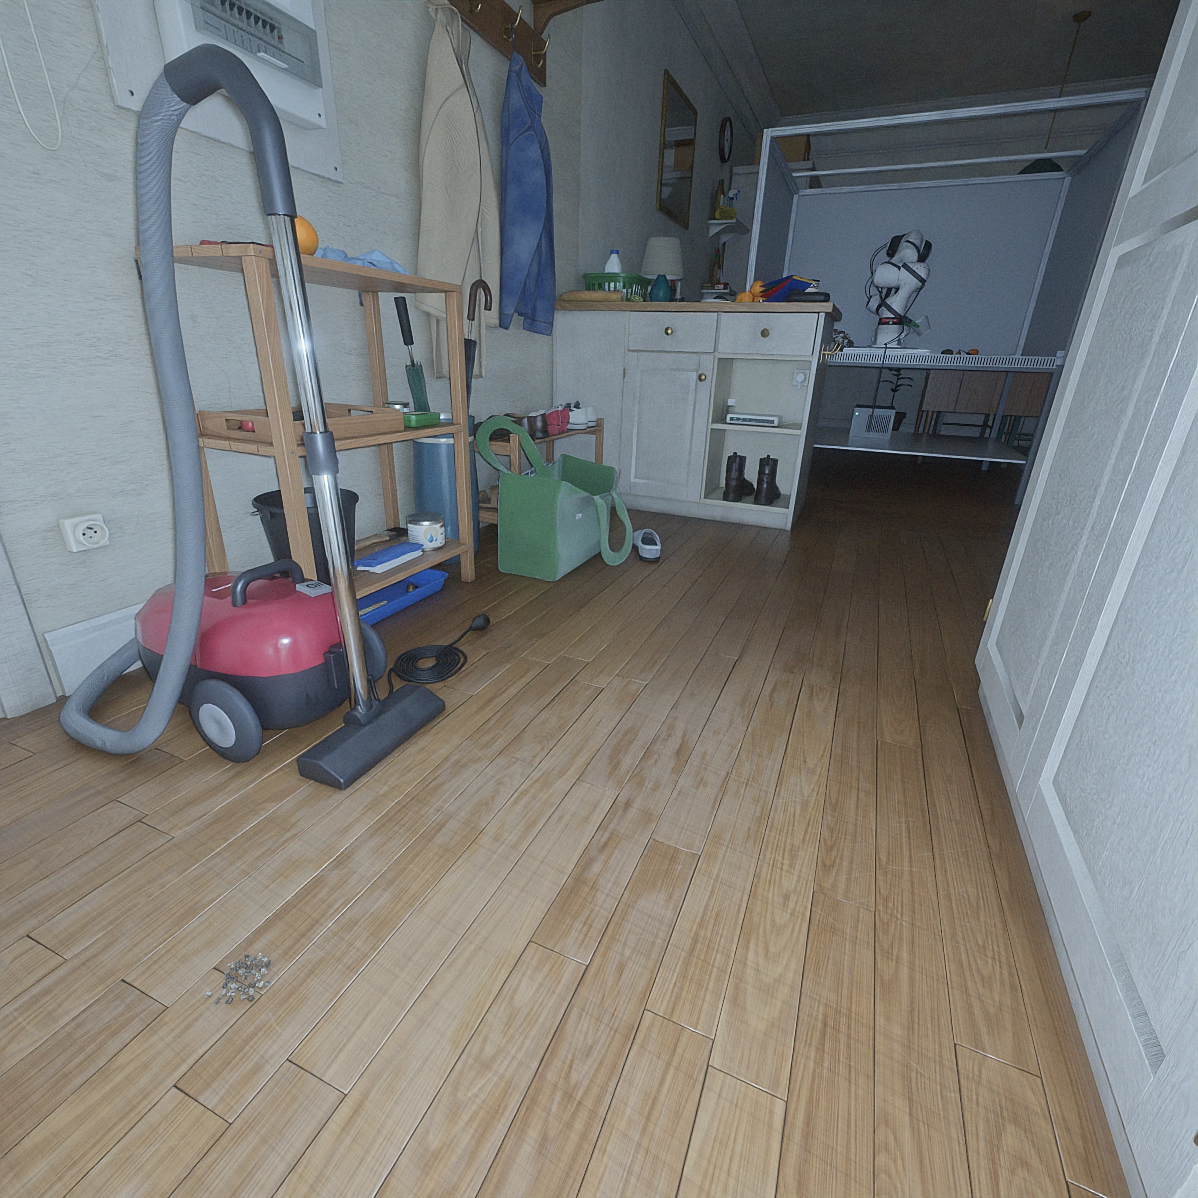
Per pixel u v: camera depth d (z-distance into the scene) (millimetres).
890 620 1676
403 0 1634
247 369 1408
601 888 800
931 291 3909
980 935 758
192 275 1267
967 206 3708
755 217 3100
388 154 1672
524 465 2628
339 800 937
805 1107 578
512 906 770
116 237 1137
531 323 2365
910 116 2746
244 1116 556
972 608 1782
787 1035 637
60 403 1103
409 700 1127
